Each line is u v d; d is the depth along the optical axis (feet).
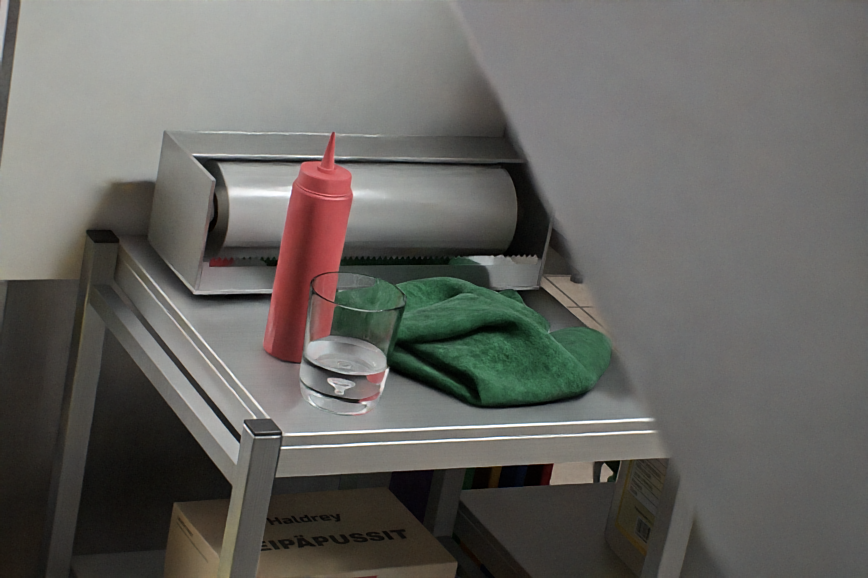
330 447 6.795
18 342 8.114
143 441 8.482
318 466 6.805
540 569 8.407
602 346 7.534
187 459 8.591
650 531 8.384
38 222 7.711
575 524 8.767
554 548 8.568
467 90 8.192
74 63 7.541
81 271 7.819
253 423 6.710
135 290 7.649
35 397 8.227
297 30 7.825
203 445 7.002
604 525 8.802
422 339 7.211
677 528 7.472
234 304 7.474
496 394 7.099
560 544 8.604
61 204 7.720
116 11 7.530
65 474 8.020
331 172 7.003
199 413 7.059
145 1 7.558
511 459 7.090
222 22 7.700
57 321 8.144
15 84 7.487
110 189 7.772
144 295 7.584
